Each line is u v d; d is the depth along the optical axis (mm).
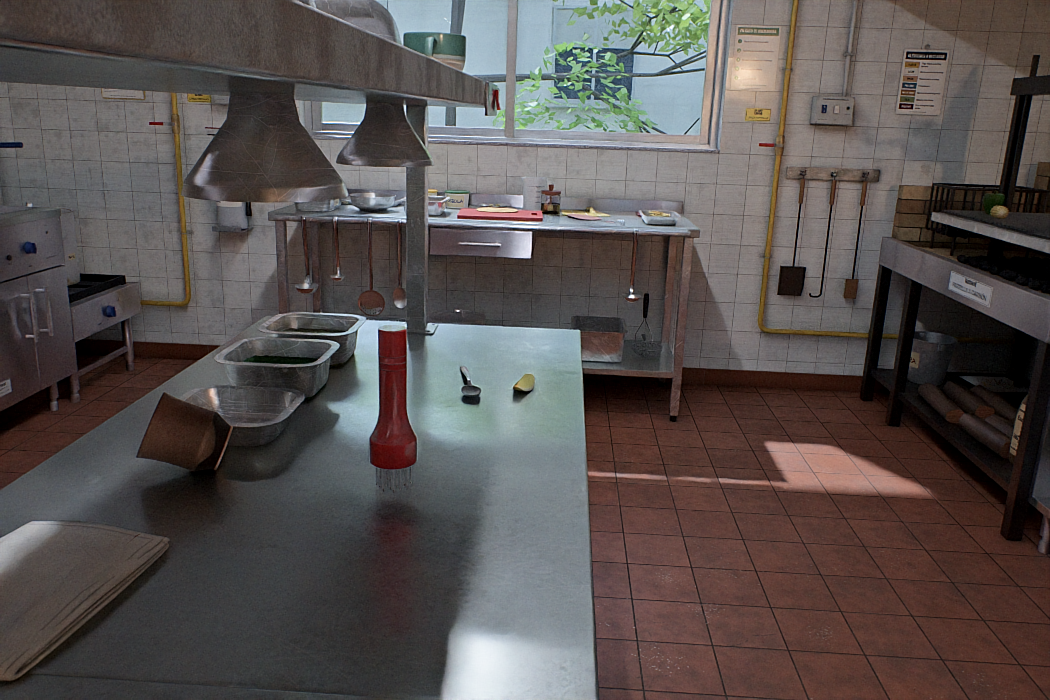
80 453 1093
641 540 2759
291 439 1163
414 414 1275
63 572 787
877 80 3980
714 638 2249
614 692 2024
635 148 4120
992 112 3988
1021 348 4124
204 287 4438
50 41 215
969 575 2611
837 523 2924
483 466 1095
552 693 669
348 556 863
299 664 693
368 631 740
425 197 1686
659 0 8642
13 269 3286
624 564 2607
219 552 862
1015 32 3891
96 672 675
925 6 3884
